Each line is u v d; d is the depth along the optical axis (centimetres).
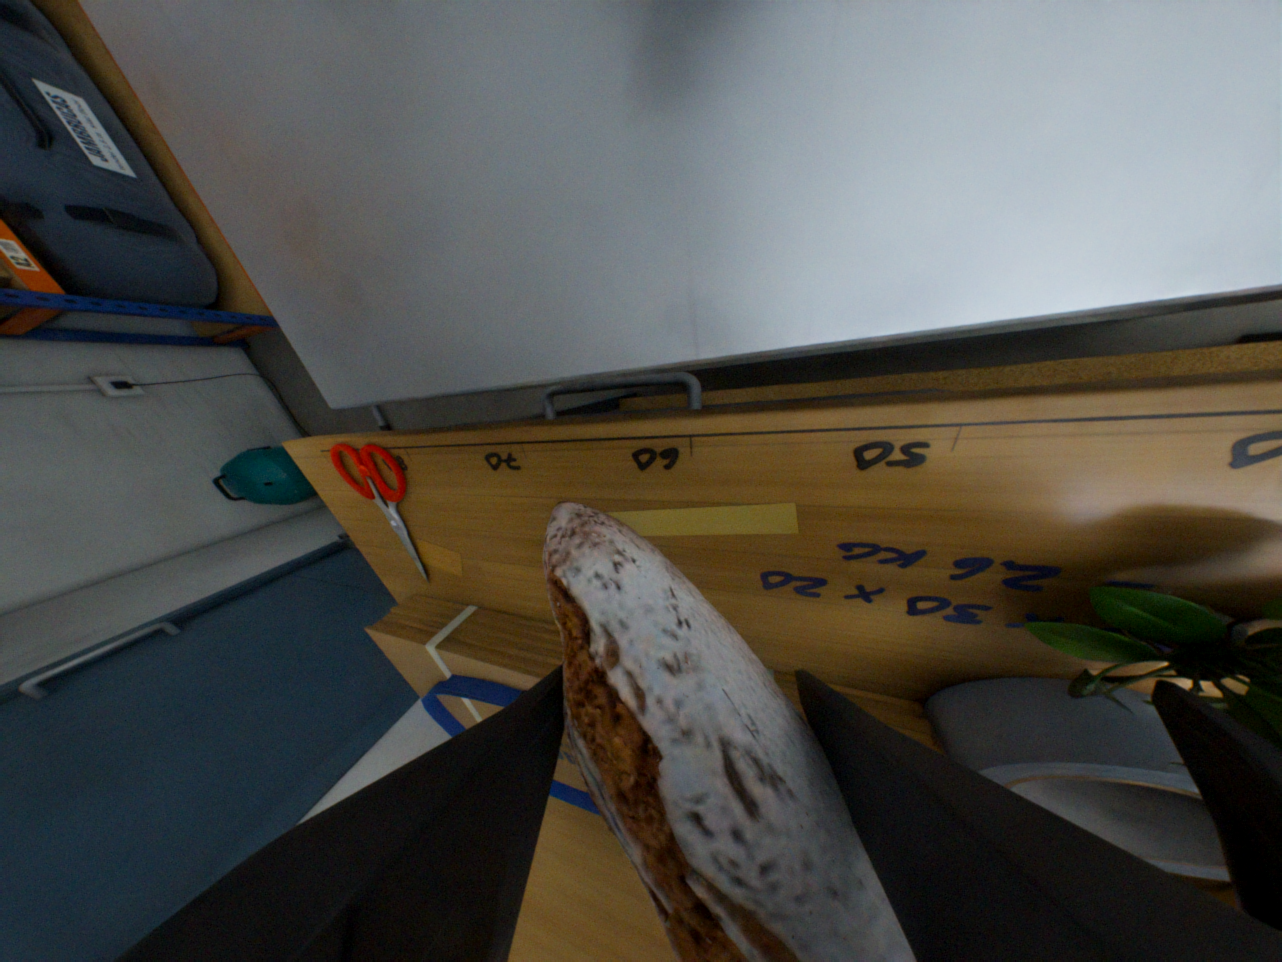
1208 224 6.9
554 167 9.9
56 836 45.9
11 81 79.0
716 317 10.6
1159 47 6.1
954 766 5.2
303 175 12.5
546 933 31.3
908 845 5.2
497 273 12.1
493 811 5.9
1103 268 7.6
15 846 45.3
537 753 7.6
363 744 51.5
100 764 55.3
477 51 9.1
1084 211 7.3
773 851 6.1
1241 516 11.2
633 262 10.6
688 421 15.7
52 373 111.6
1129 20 6.1
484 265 12.1
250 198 13.8
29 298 79.4
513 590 28.9
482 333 13.6
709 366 80.6
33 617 101.1
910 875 5.2
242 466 132.4
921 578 16.1
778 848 6.1
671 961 29.1
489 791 5.8
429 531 28.3
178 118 13.0
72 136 86.0
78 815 48.1
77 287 98.7
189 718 62.1
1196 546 12.1
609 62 8.4
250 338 147.8
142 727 61.4
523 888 6.4
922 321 9.1
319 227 13.5
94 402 119.0
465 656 26.9
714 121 8.4
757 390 75.7
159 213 99.2
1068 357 69.0
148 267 98.8
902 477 14.0
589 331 12.2
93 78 93.3
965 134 7.3
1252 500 10.9
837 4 6.9
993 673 17.7
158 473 132.5
